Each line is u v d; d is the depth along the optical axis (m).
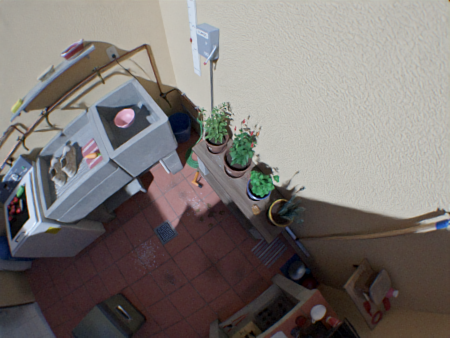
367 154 0.434
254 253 1.575
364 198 0.531
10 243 0.686
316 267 1.327
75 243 1.331
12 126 0.639
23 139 0.743
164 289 1.464
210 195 1.786
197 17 0.667
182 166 1.834
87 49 0.687
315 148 0.657
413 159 0.271
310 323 0.688
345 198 0.638
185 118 1.878
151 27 0.922
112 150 0.967
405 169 0.311
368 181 0.479
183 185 1.826
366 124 0.384
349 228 0.698
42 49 0.507
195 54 0.924
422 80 0.147
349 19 0.220
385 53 0.202
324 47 0.347
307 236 1.179
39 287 1.322
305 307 0.731
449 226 0.160
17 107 0.566
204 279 1.503
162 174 1.871
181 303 1.416
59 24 0.470
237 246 1.609
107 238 1.629
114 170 1.042
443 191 0.182
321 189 0.766
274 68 0.571
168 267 1.543
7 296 0.762
